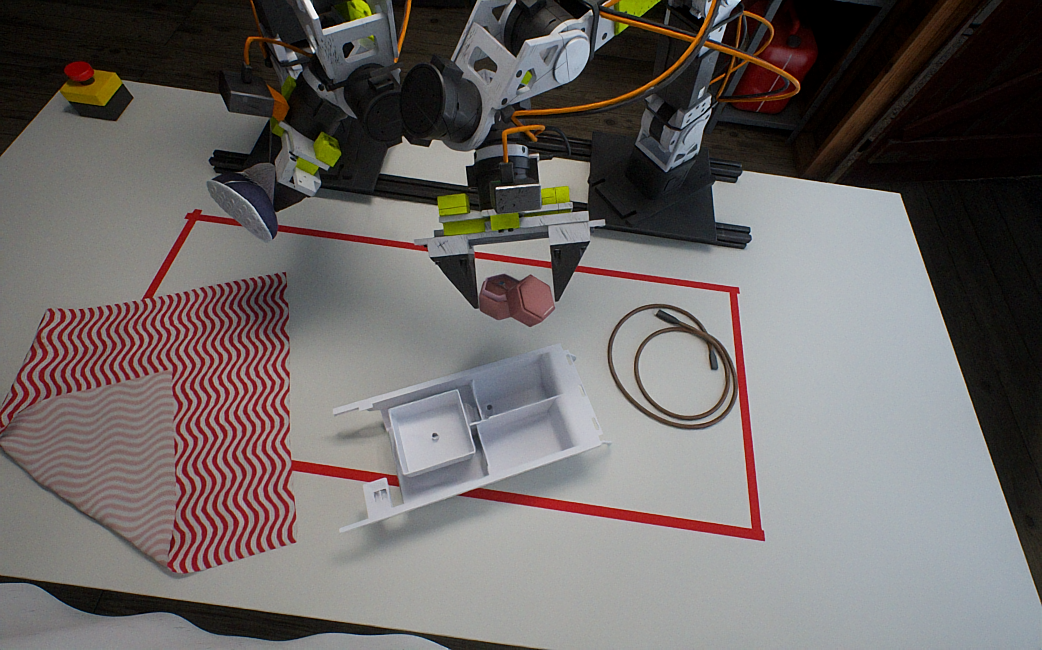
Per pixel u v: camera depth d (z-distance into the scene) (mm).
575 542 611
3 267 732
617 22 440
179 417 646
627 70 2325
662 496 646
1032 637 599
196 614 1185
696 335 766
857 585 612
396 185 826
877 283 843
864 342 784
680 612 583
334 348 710
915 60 1564
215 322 714
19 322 693
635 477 655
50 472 593
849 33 1982
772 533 634
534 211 484
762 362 752
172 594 554
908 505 665
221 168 838
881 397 739
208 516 593
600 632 567
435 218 837
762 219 893
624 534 620
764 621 585
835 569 619
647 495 645
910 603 607
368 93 462
